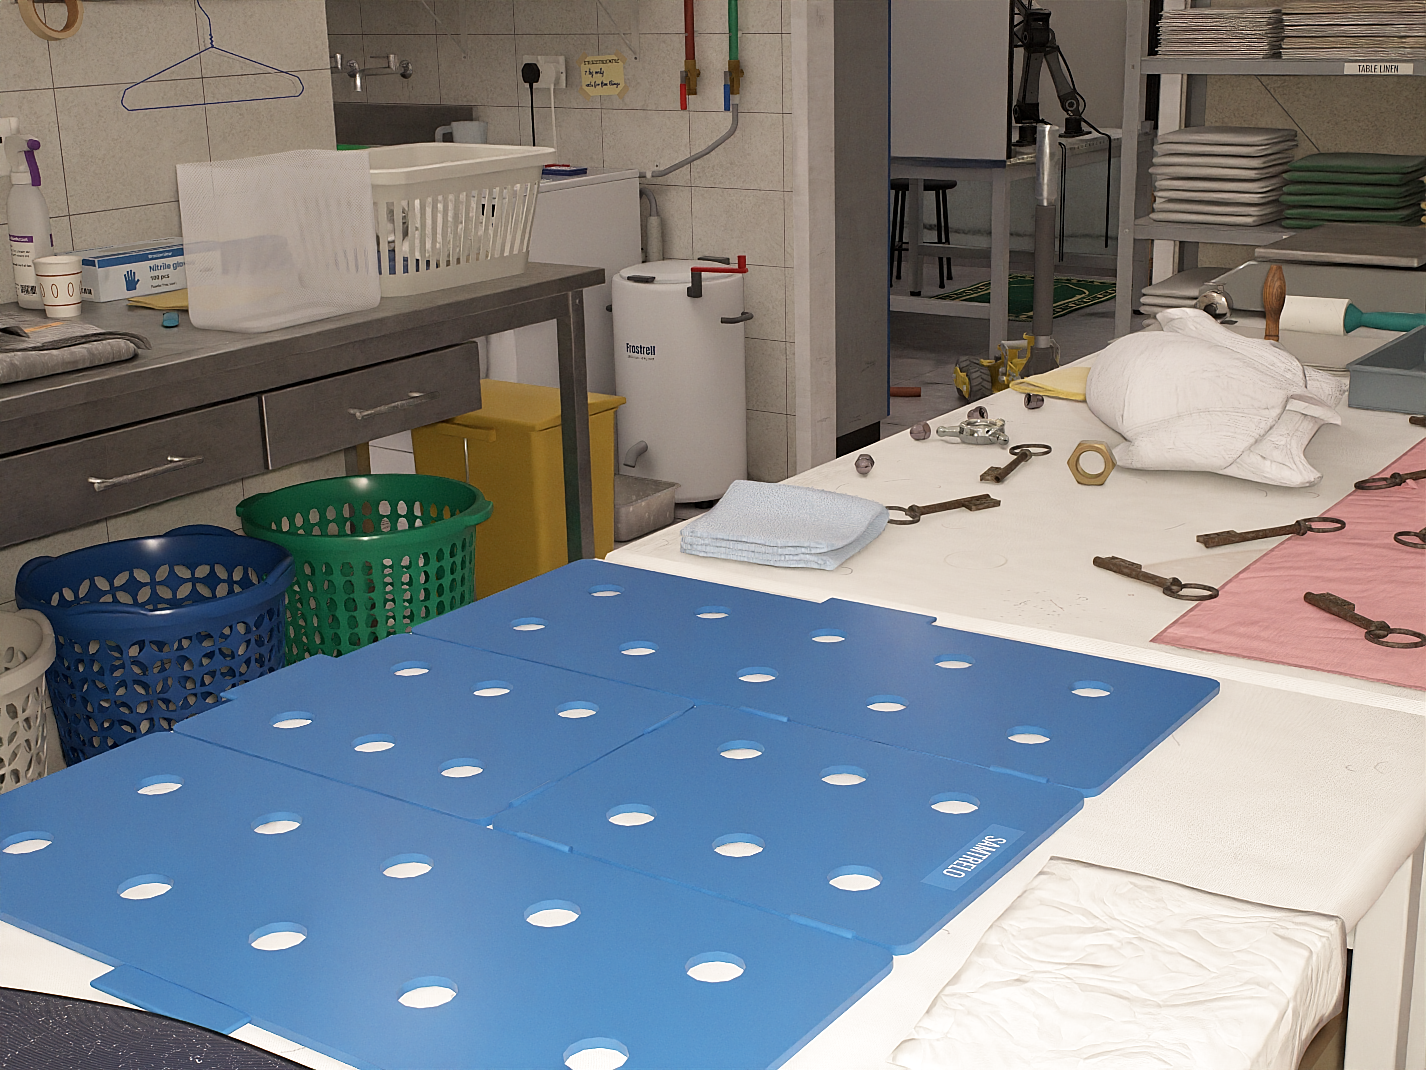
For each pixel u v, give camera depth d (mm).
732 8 4892
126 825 1174
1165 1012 937
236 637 2805
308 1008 959
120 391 2431
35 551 3116
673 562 1698
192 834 1159
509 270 3143
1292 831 1145
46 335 2511
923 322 7569
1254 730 1296
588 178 4971
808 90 4869
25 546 3099
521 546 3617
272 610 3032
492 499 3626
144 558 3072
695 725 1306
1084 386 2312
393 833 1153
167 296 2962
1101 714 1309
